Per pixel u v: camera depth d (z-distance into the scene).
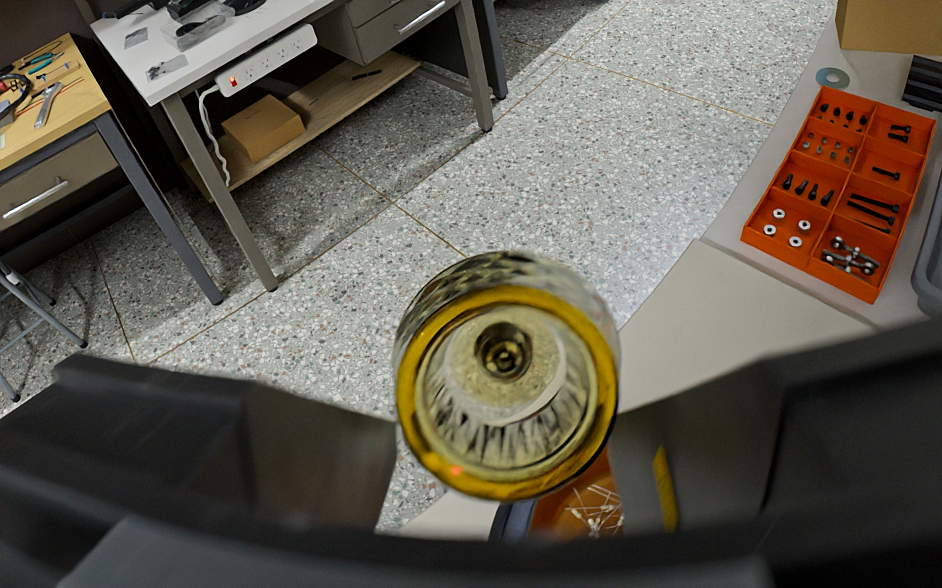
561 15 2.066
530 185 1.424
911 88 0.348
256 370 1.256
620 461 0.076
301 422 0.060
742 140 1.166
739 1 1.614
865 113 0.383
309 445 0.061
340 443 0.072
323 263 1.499
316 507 0.060
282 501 0.051
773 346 0.273
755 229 0.373
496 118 1.728
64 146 1.220
